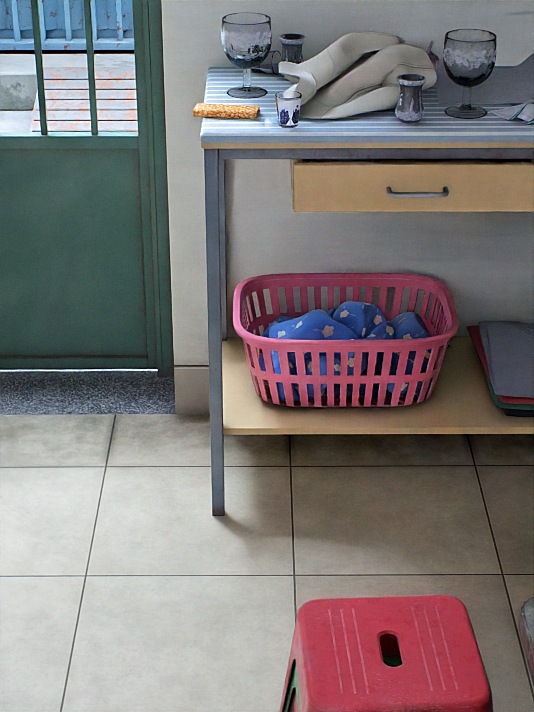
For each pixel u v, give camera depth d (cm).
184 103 299.9
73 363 348.3
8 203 331.0
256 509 296.9
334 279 310.3
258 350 316.1
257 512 295.9
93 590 272.1
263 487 304.4
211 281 270.8
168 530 290.1
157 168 324.9
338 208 262.5
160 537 287.9
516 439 322.2
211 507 297.6
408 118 258.4
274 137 256.5
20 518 294.0
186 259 315.9
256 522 292.6
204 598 269.9
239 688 247.1
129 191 329.8
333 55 269.2
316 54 295.3
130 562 280.2
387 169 259.1
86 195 330.2
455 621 205.7
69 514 295.3
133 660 253.8
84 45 561.2
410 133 256.5
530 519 293.5
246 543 286.0
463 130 257.0
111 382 346.6
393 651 206.6
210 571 277.5
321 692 192.1
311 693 191.9
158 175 325.7
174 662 253.3
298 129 257.6
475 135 256.5
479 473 309.3
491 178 259.9
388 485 305.1
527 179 260.1
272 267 316.9
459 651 199.7
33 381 347.1
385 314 312.8
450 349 316.5
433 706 189.9
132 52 558.2
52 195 330.1
